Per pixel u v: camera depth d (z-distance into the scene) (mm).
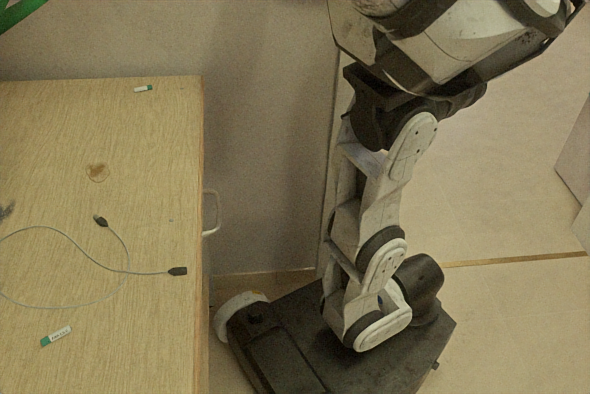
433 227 2165
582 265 2054
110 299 759
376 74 830
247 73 1299
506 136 2682
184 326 734
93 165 976
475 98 1044
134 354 697
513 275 1997
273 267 1845
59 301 751
